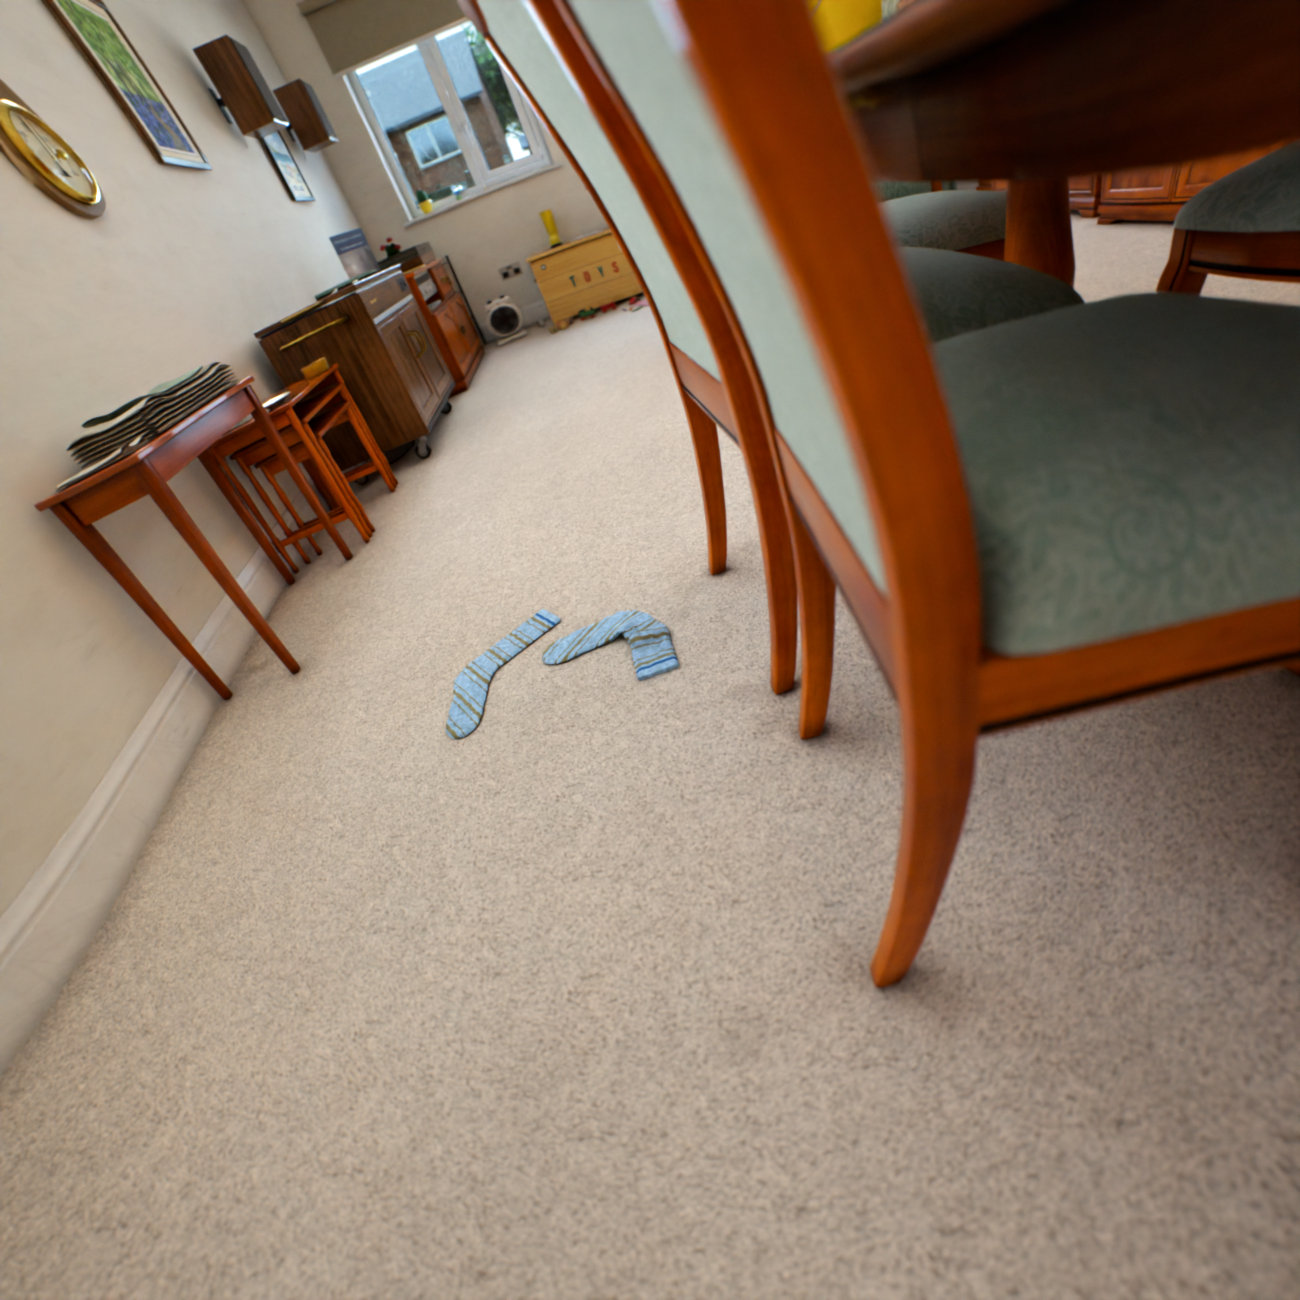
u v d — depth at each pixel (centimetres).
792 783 85.6
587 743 103.1
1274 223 73.6
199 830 115.8
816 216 20.3
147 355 160.6
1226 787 63.6
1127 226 245.1
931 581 31.2
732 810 85.3
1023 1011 55.2
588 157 71.6
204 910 98.5
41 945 93.1
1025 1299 41.1
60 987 93.6
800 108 17.9
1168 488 31.7
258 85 233.7
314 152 313.4
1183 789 65.4
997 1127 48.8
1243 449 31.2
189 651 142.5
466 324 367.6
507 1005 72.6
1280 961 50.6
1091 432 35.8
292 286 260.3
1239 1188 42.1
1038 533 33.7
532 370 312.9
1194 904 56.3
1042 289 67.4
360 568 187.1
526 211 381.6
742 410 72.4
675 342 94.8
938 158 43.1
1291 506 29.6
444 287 345.4
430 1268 52.7
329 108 329.3
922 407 25.4
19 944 90.5
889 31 29.3
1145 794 66.8
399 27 310.8
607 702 109.0
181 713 139.4
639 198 61.4
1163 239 217.5
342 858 99.1
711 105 18.6
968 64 36.0
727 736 95.5
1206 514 30.7
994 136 36.5
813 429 41.2
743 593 120.4
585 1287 48.7
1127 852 62.8
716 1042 62.8
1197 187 211.0
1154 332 43.0
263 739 133.4
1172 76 26.0
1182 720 71.8
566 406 244.5
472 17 70.7
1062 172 32.9
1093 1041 51.1
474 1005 73.6
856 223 20.5
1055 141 32.4
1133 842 63.3
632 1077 62.2
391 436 238.1
